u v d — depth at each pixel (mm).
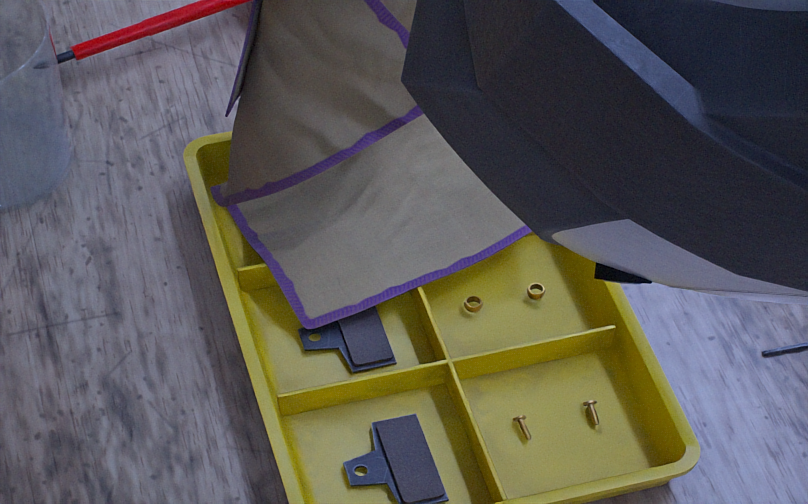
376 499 538
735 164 145
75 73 669
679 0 148
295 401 550
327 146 513
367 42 486
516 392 565
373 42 486
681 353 578
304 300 574
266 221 612
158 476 546
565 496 514
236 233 611
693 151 147
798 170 145
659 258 178
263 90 503
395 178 604
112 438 556
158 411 563
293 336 581
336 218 600
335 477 544
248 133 522
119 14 691
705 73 145
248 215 615
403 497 532
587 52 148
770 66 138
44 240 612
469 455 549
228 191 558
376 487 541
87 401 565
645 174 155
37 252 608
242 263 602
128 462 549
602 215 172
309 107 503
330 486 541
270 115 509
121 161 637
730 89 142
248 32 490
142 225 616
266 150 520
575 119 156
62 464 549
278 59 492
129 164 636
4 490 542
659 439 548
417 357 575
